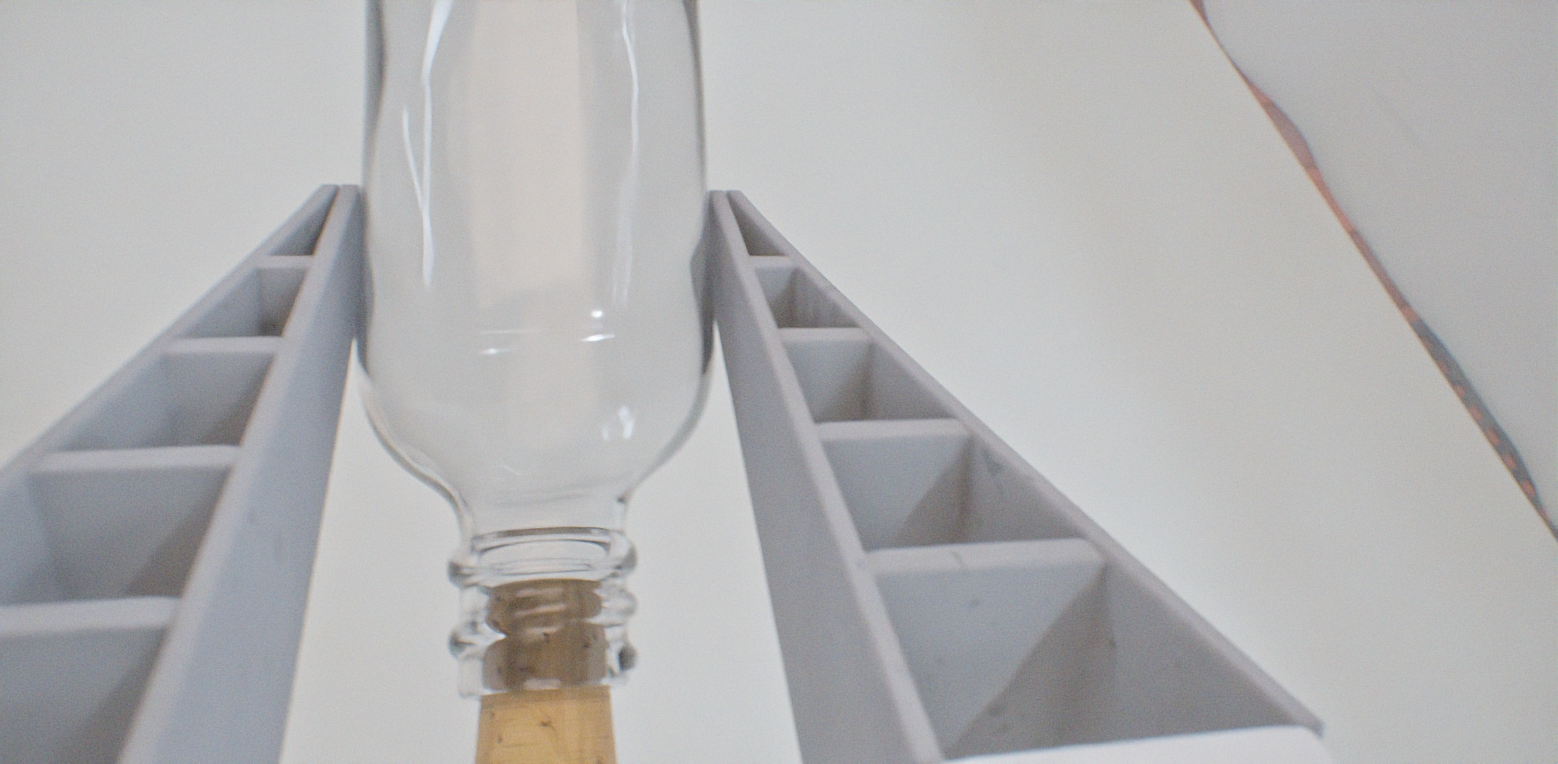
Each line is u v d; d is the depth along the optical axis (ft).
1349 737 1.516
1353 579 1.667
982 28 2.199
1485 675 1.628
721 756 1.296
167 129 1.593
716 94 1.911
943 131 2.002
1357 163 2.116
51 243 1.450
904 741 0.212
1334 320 1.975
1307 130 2.247
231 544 0.242
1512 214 1.863
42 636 0.217
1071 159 2.044
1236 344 1.882
